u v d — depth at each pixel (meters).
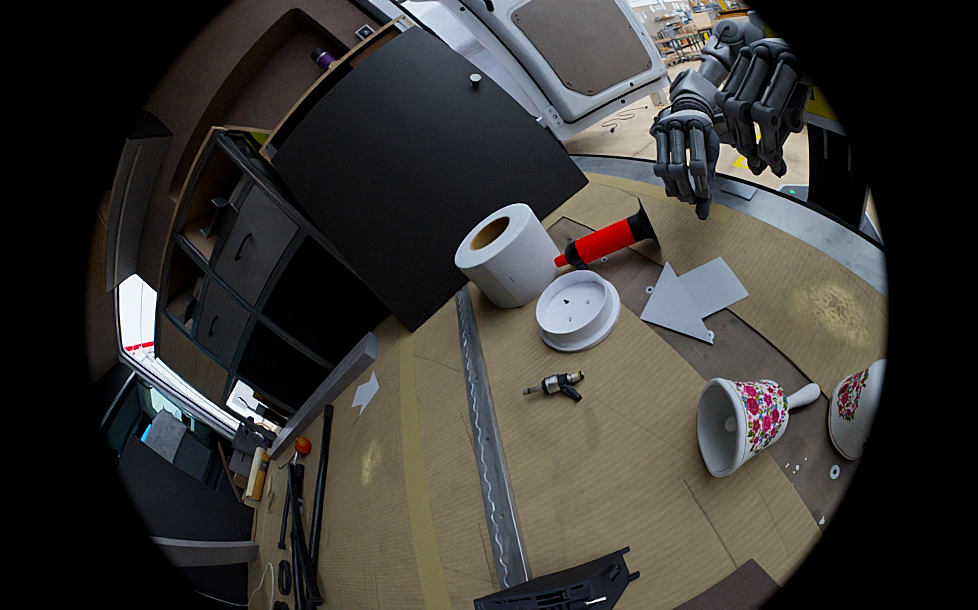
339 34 0.481
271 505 0.609
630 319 0.276
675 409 0.184
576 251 0.349
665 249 0.291
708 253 0.239
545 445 0.252
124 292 1.790
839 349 0.069
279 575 0.306
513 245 0.352
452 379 0.420
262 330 0.719
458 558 0.207
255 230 0.544
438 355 0.490
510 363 0.362
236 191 0.531
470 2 0.522
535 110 1.622
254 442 1.112
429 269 0.576
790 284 0.138
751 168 0.107
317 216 0.528
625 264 0.331
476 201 0.535
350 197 0.520
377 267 0.571
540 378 0.313
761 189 0.202
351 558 0.275
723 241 0.228
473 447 0.308
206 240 0.544
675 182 0.203
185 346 0.597
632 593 0.097
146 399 0.867
